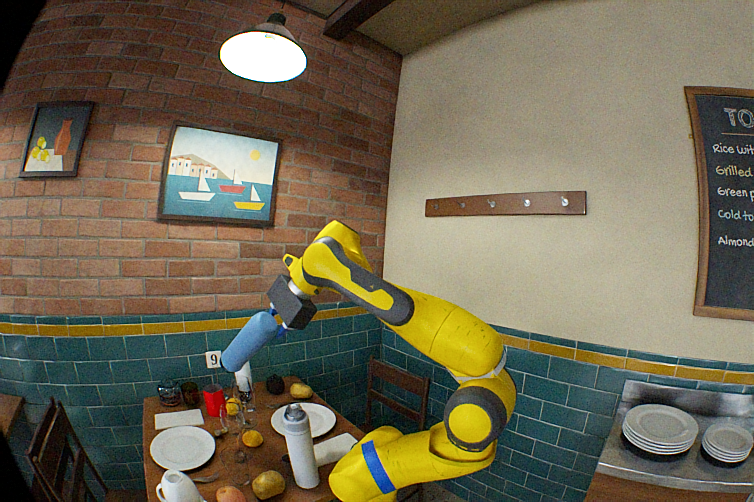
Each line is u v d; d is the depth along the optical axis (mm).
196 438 613
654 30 758
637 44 820
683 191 786
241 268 1094
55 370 307
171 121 749
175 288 852
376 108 1590
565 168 1069
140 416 649
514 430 1187
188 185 861
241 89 970
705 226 725
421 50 1579
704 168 713
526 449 1144
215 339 994
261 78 731
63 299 401
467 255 1363
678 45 708
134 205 681
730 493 331
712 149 693
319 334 1423
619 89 902
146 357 724
